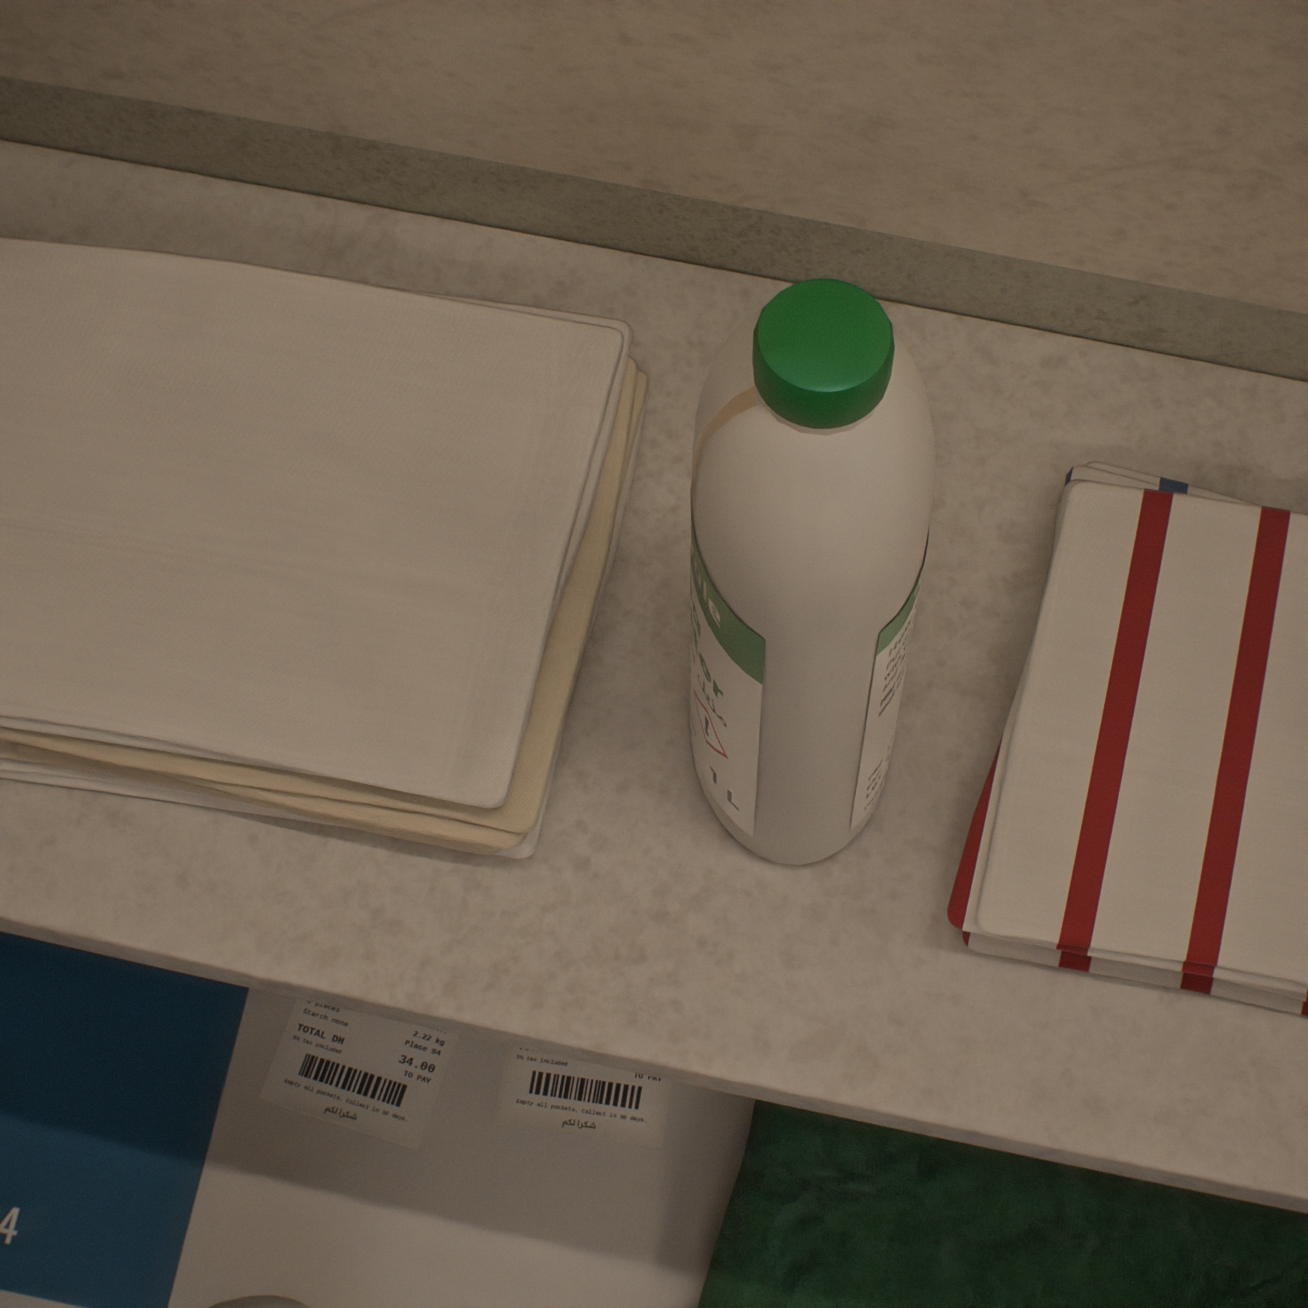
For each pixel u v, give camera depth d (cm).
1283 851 86.6
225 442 91.8
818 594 72.1
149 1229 126.3
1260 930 85.5
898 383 71.0
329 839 91.0
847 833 88.9
